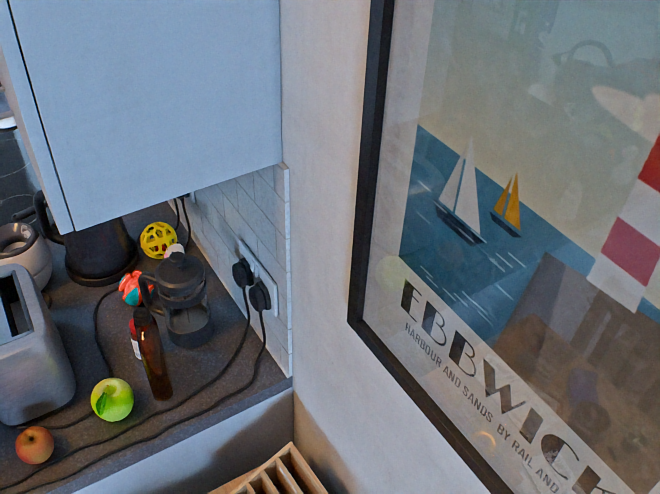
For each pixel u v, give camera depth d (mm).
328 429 1158
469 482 745
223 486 1215
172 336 1255
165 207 1614
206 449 1218
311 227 895
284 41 766
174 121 757
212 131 799
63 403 1133
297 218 929
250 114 816
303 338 1097
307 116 784
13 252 1262
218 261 1393
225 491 1207
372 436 974
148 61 690
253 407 1220
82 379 1200
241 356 1261
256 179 995
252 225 1093
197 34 704
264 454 1366
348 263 829
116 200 778
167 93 728
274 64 790
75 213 754
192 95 750
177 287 1146
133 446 1096
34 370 1046
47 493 1019
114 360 1239
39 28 599
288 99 814
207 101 767
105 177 749
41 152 682
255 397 1202
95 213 771
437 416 722
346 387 997
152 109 730
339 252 842
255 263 1126
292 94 799
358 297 797
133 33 660
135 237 1522
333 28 657
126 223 1561
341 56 664
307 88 757
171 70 713
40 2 584
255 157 866
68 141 692
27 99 637
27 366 1033
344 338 932
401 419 855
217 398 1182
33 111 648
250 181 1023
